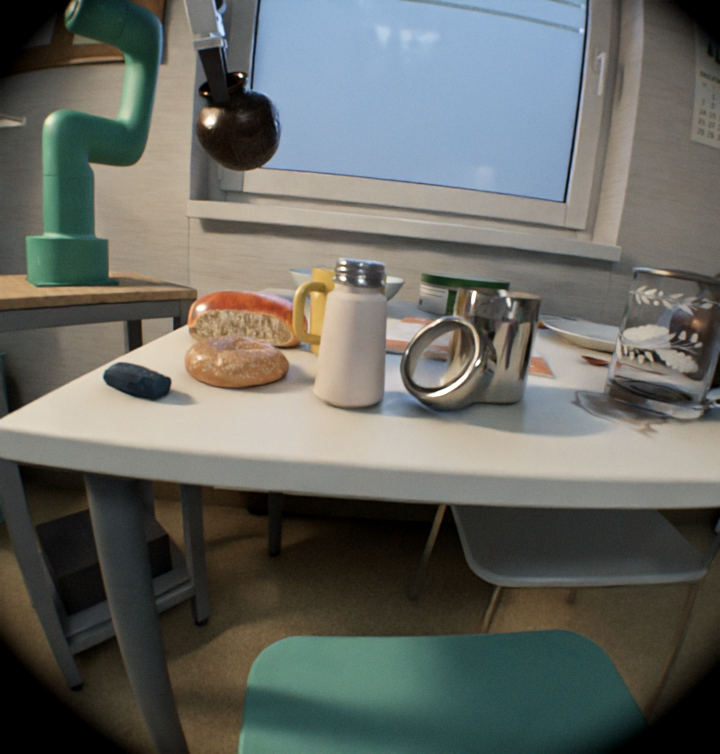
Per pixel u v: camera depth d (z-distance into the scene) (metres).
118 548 0.282
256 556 1.110
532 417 0.324
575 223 1.210
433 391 0.303
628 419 0.339
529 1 1.060
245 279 1.122
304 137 1.151
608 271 1.143
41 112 0.980
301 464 0.230
